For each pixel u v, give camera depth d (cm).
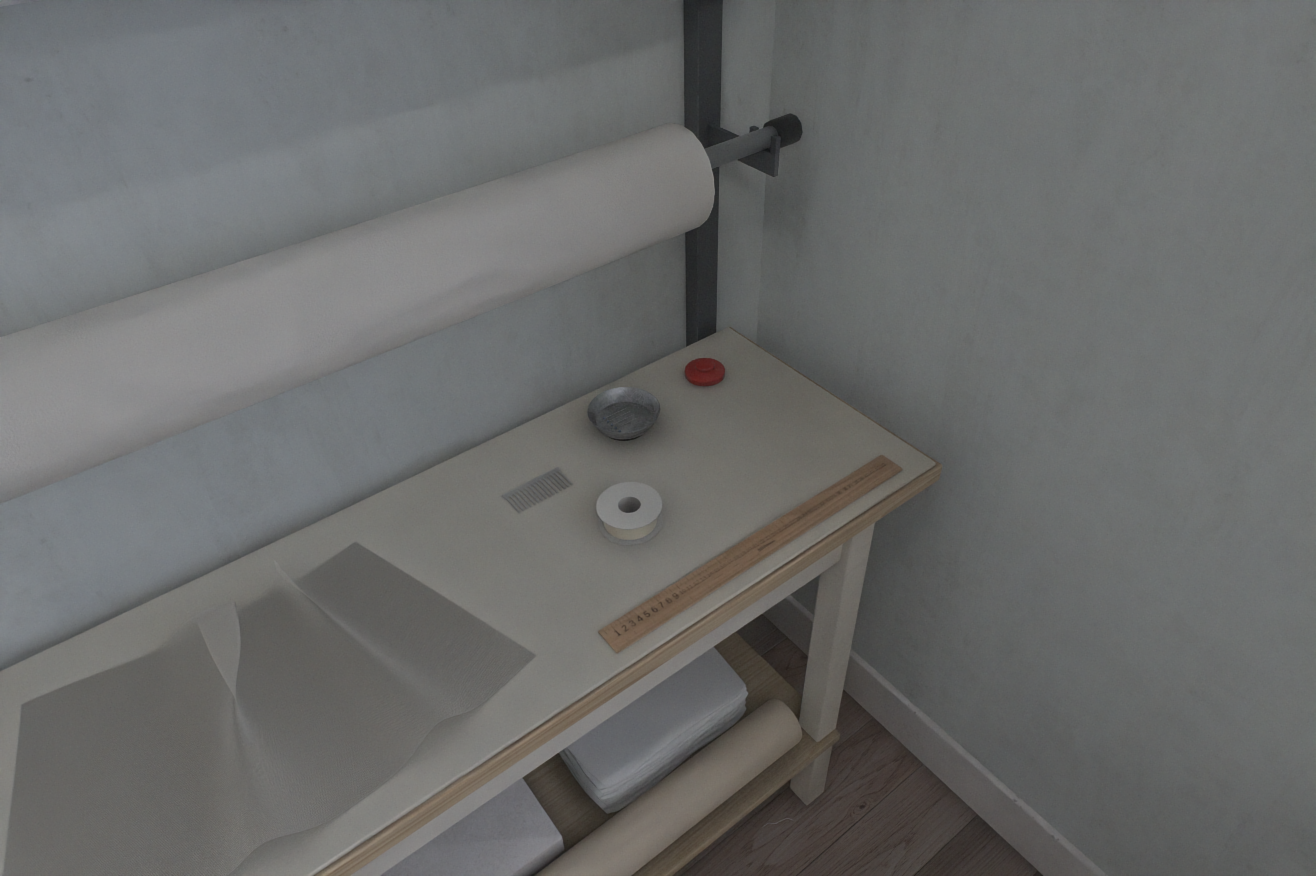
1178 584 104.7
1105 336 98.6
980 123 100.0
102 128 78.3
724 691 143.8
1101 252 94.8
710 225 126.5
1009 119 97.0
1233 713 106.2
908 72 104.9
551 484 112.3
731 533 104.8
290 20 82.9
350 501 116.3
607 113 109.7
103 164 79.8
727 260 137.3
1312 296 80.6
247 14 80.6
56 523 94.0
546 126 105.3
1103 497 107.9
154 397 73.0
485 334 115.7
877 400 133.7
